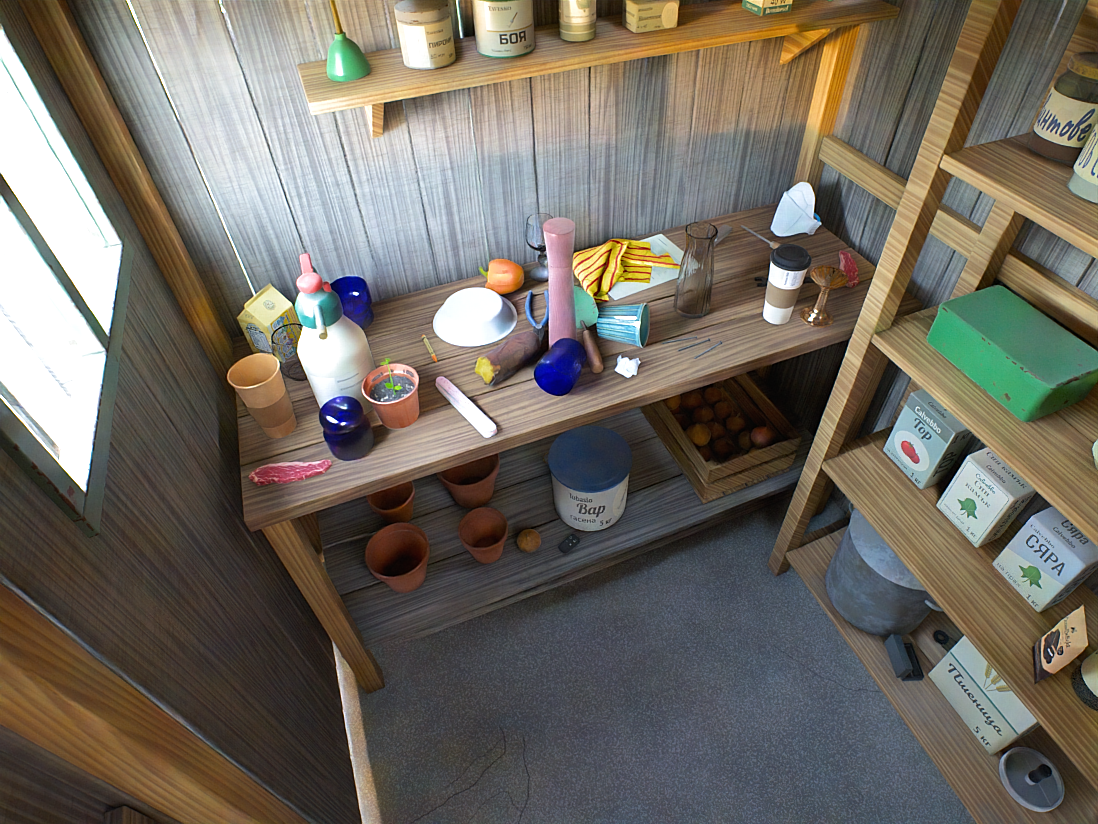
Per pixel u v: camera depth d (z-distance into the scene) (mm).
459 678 1757
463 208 1470
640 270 1599
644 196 1641
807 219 1629
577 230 1631
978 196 1345
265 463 1202
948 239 1406
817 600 1762
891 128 1497
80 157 970
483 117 1351
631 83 1428
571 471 1721
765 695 1708
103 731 536
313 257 1409
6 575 543
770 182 1770
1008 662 1214
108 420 806
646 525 1835
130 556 778
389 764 1609
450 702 1713
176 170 1193
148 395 995
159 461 963
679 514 1858
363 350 1207
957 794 1427
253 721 1016
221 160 1211
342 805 1382
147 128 1131
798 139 1709
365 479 1172
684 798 1545
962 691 1495
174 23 1049
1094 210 894
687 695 1713
